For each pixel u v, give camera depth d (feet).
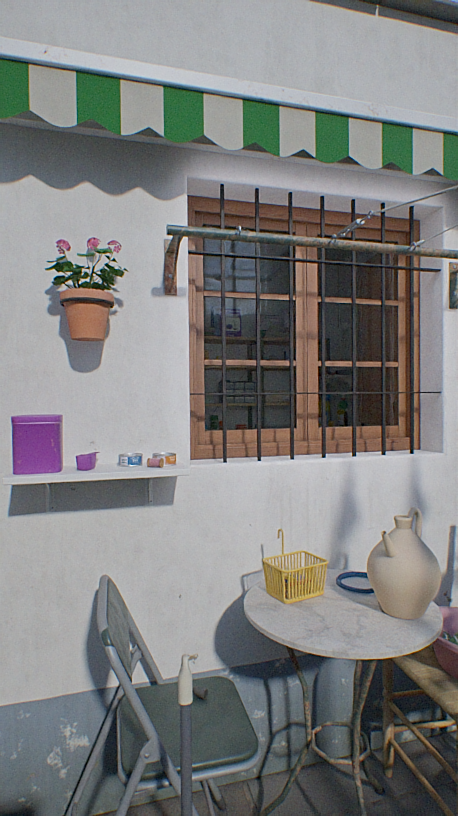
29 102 4.331
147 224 5.175
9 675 4.877
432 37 6.087
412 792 5.399
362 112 5.195
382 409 6.096
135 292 5.152
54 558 4.966
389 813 5.118
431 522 6.221
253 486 5.548
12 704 4.891
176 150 5.244
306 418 6.322
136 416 5.166
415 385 6.667
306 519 5.744
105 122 4.513
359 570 5.952
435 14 6.034
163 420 5.247
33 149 4.848
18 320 4.838
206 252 5.400
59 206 4.928
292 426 5.755
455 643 5.272
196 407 5.829
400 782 5.522
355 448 5.991
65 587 5.001
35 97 4.344
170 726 4.236
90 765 4.819
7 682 4.873
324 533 5.812
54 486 4.953
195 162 5.300
